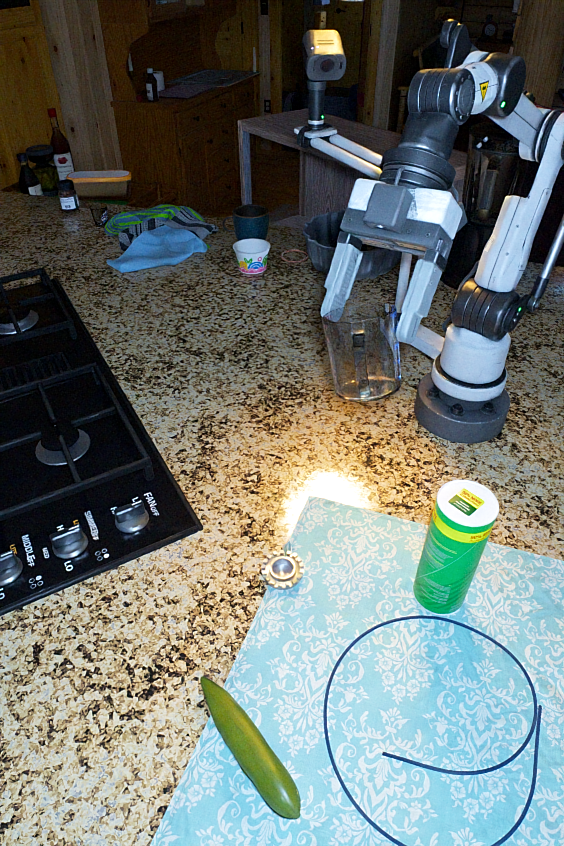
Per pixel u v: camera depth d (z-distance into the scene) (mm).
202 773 565
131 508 789
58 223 1699
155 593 728
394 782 558
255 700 622
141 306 1301
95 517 815
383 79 4815
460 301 846
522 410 1008
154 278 1409
